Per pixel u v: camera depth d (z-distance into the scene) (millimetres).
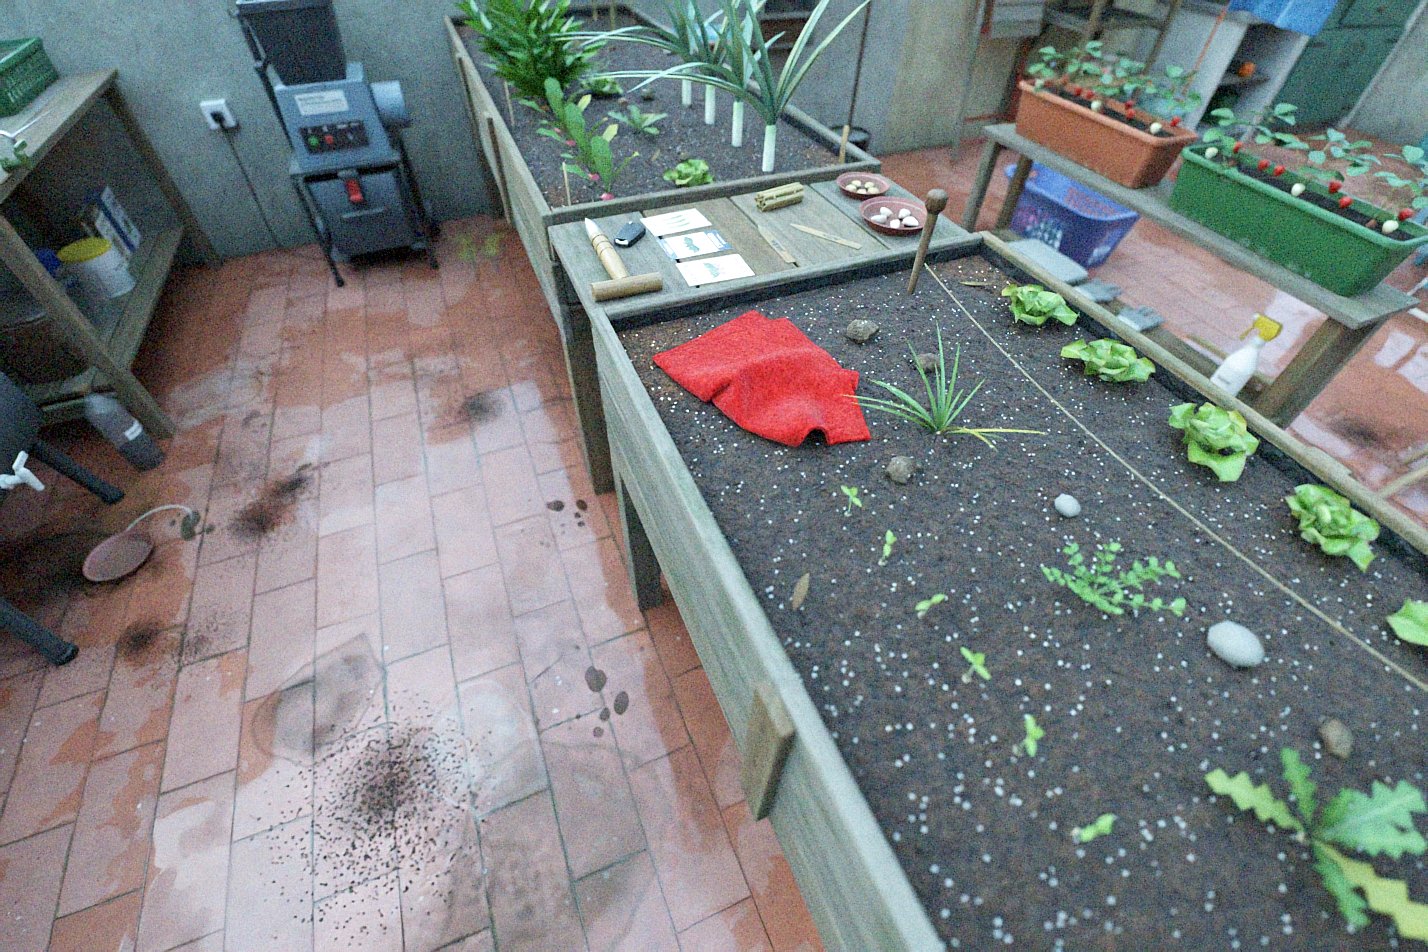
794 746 513
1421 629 572
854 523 674
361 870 1075
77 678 1300
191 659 1339
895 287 1021
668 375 848
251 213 2513
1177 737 519
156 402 1928
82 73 1971
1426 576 632
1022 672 556
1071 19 3081
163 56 2076
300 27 1866
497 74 1460
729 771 1207
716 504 690
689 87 1641
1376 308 1409
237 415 1892
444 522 1619
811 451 752
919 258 958
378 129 2142
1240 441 727
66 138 2114
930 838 464
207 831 1108
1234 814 477
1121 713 532
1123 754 508
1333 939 418
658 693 1314
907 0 2969
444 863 1087
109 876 1051
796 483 715
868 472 727
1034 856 456
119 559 1511
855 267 1014
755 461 737
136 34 2010
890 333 927
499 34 1691
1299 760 506
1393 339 2319
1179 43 3461
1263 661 567
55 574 1481
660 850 1110
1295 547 661
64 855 1070
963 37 3213
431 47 2373
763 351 873
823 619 595
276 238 2615
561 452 1805
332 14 1949
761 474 723
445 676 1329
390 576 1501
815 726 489
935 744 514
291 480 1710
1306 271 1491
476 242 2684
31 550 1527
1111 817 448
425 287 2421
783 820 630
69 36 1944
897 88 3275
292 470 1736
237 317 2263
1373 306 1415
